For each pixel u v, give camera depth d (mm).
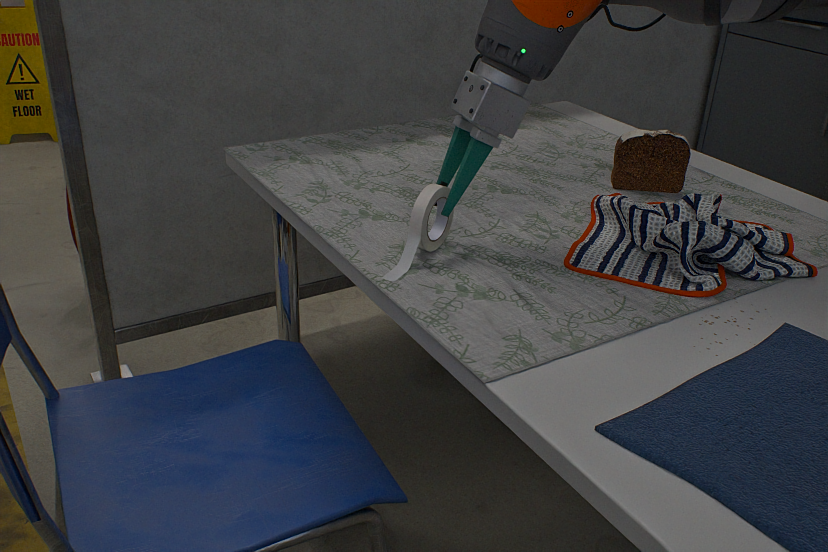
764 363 770
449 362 781
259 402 1181
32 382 1926
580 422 686
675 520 588
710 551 562
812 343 806
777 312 870
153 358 2035
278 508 997
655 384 741
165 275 1863
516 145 1338
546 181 1193
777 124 2365
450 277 909
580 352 784
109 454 1066
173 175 1770
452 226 1035
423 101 2033
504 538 1541
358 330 2192
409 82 1987
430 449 1764
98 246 1743
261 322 2210
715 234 897
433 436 1804
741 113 2463
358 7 1830
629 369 761
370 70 1915
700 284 899
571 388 730
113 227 1749
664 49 2408
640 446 653
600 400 715
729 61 2460
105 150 1669
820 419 697
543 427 678
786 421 692
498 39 874
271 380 1227
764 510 593
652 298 883
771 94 2360
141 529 953
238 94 1769
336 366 2035
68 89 1576
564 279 916
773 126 2377
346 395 1928
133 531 949
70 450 1066
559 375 748
